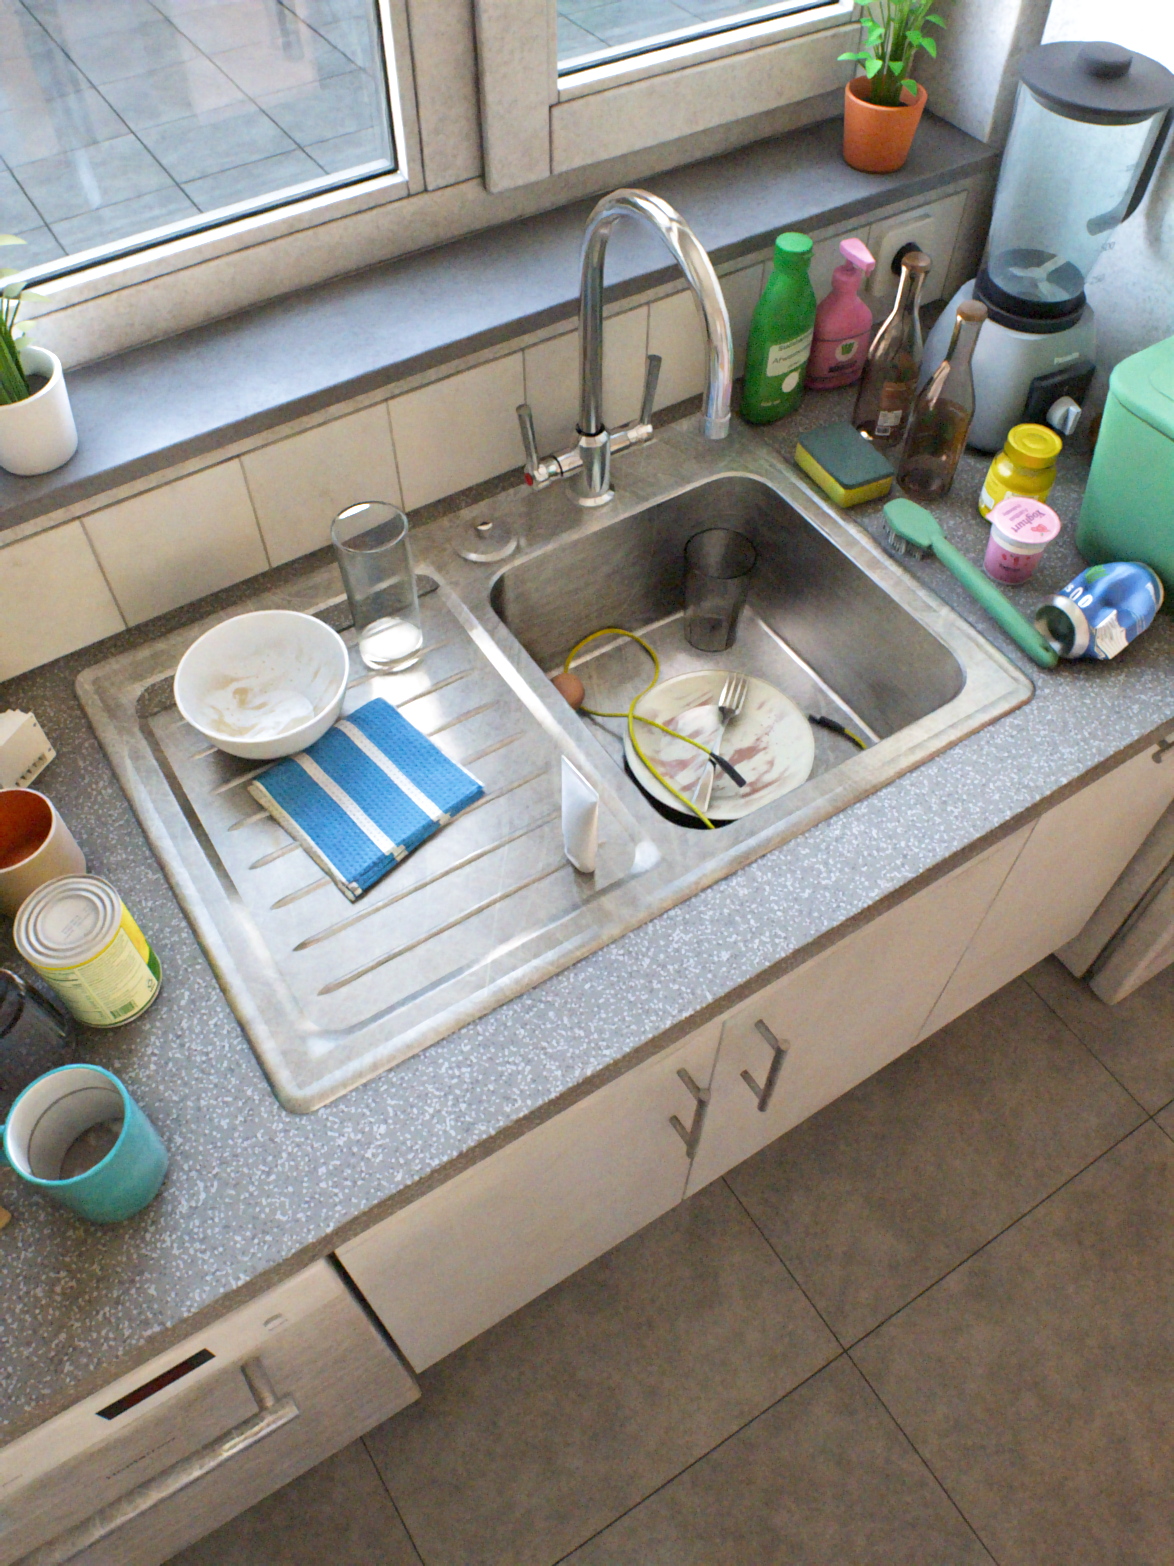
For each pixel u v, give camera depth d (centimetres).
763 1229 169.0
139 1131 77.2
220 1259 79.5
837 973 119.6
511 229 119.6
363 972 92.4
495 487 125.2
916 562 118.7
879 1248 167.4
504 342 114.7
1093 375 133.9
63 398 95.0
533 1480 150.3
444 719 107.4
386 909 95.9
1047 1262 166.1
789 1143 176.3
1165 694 108.7
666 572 132.1
